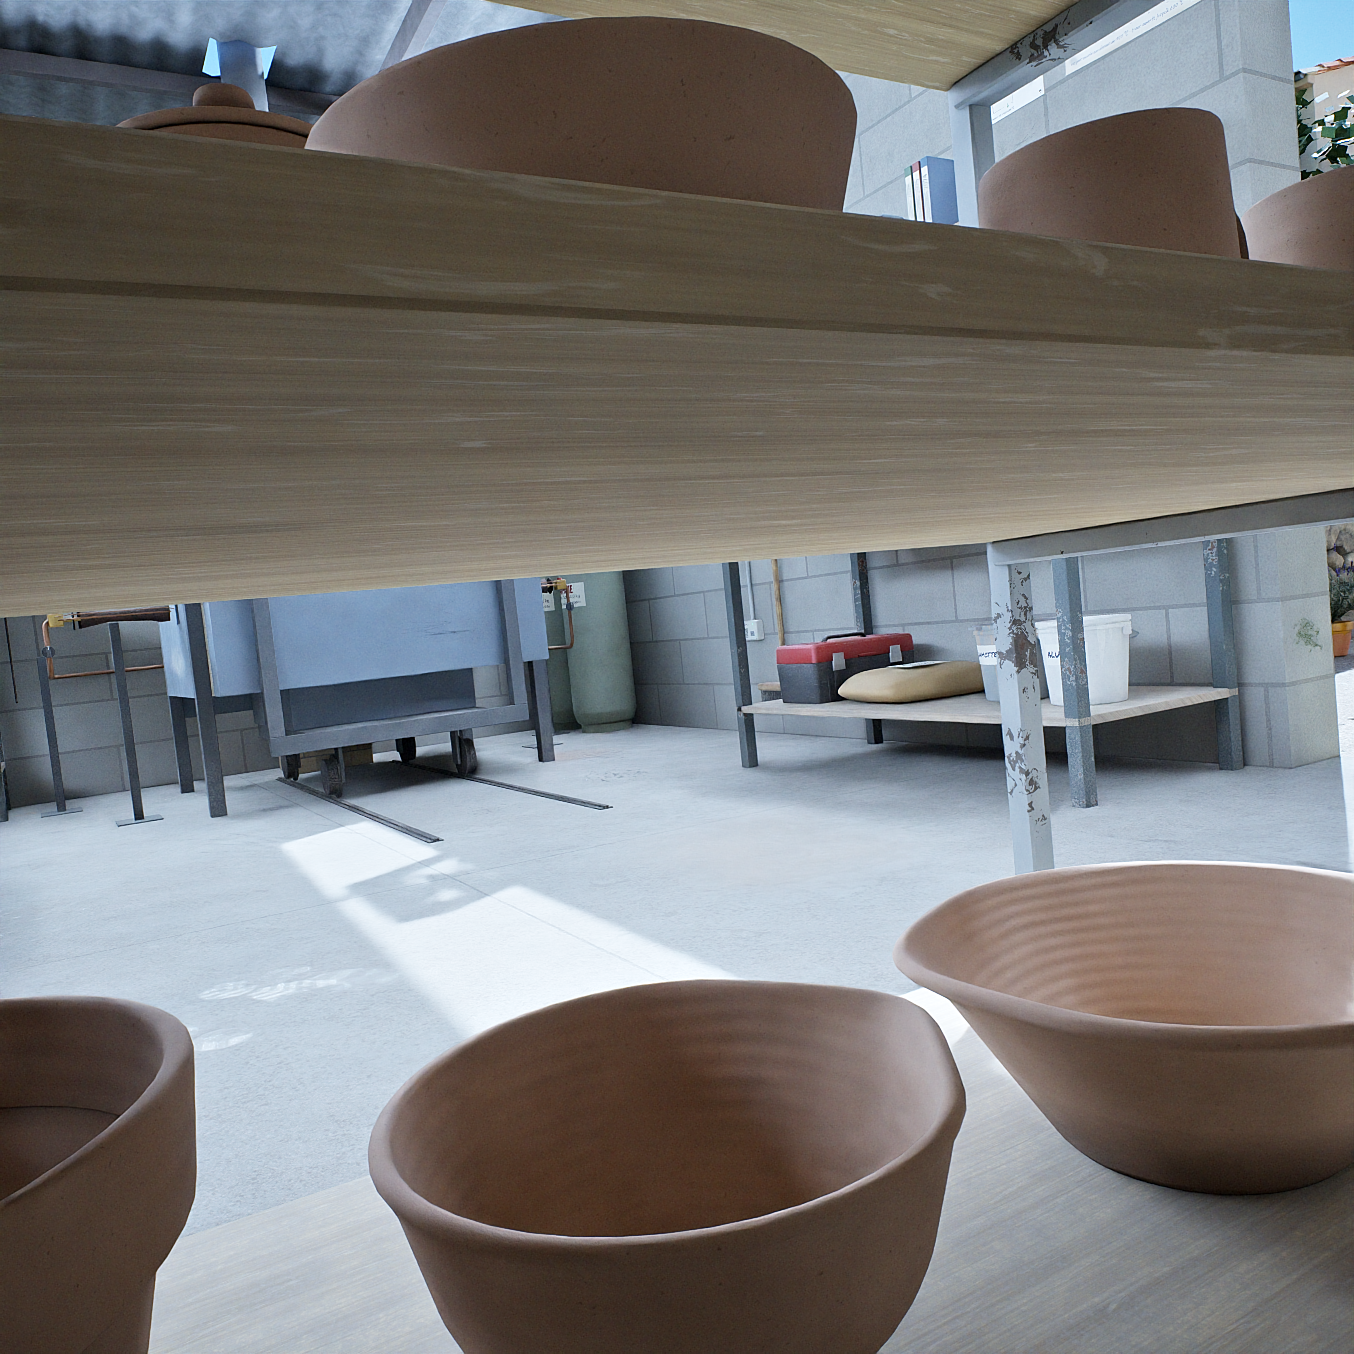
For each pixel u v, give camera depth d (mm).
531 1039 543
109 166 105
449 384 157
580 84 232
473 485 262
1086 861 1949
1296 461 434
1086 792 2393
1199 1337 456
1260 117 2538
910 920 1706
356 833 3051
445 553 456
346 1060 1364
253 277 111
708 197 138
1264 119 2545
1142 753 2949
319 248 114
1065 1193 573
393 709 3962
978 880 1897
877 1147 496
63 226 103
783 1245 343
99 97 4899
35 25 4380
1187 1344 453
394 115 242
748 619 4500
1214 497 618
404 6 4559
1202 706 2779
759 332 145
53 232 102
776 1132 539
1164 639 2851
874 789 2902
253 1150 1139
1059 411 241
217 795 3671
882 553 3749
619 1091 556
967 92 879
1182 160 353
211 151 109
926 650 3619
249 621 3563
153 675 4838
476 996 1556
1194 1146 535
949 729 3570
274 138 445
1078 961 730
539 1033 546
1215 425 294
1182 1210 547
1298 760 2610
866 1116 505
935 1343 469
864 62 842
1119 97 2779
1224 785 2487
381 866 2553
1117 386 216
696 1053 562
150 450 181
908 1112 476
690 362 158
